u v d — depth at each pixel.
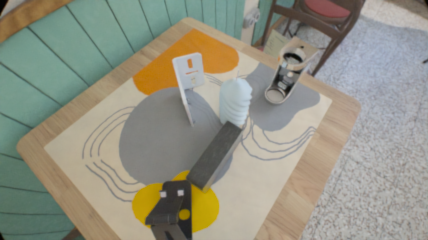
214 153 0.355
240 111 0.386
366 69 1.521
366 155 1.179
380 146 1.206
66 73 0.503
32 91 0.462
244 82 0.364
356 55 1.598
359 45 1.657
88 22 0.477
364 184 1.097
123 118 0.487
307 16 0.835
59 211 0.777
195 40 0.626
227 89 0.357
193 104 0.503
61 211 0.787
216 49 0.604
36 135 0.469
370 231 0.984
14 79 0.419
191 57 0.432
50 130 0.475
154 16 0.626
